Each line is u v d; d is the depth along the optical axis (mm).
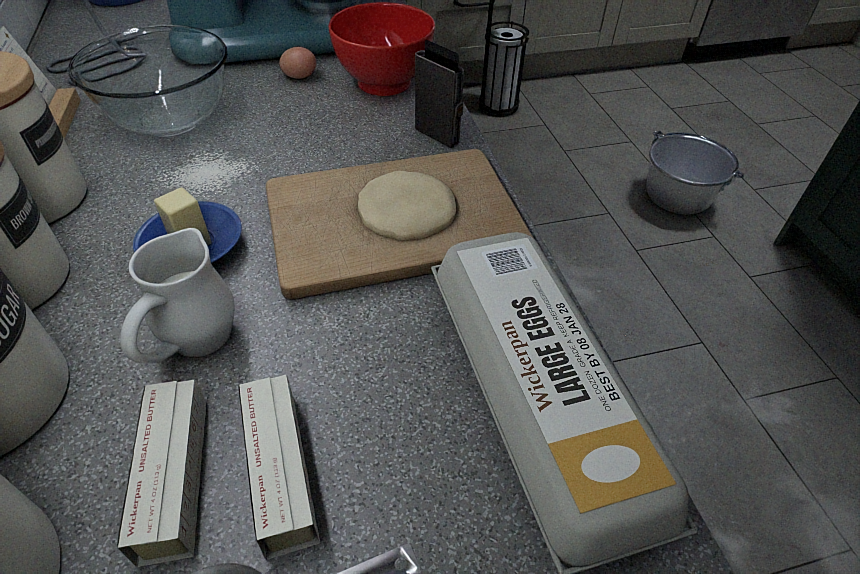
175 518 397
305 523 397
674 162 2206
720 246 1999
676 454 1467
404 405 503
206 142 769
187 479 422
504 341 464
